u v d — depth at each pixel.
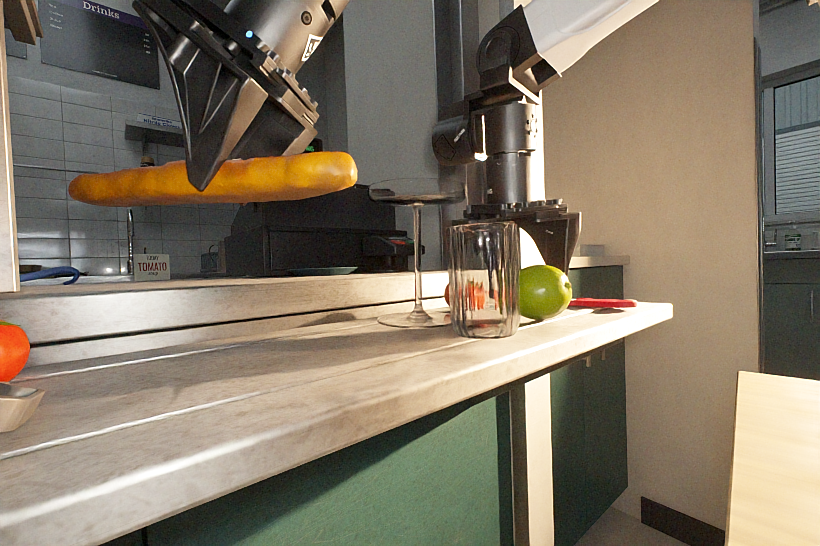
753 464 0.238
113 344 0.345
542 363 0.301
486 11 0.761
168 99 2.211
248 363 0.275
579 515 1.043
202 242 2.319
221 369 0.261
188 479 0.139
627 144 1.235
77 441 0.155
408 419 0.210
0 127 0.391
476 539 0.685
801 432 0.278
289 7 0.242
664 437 1.188
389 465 0.556
